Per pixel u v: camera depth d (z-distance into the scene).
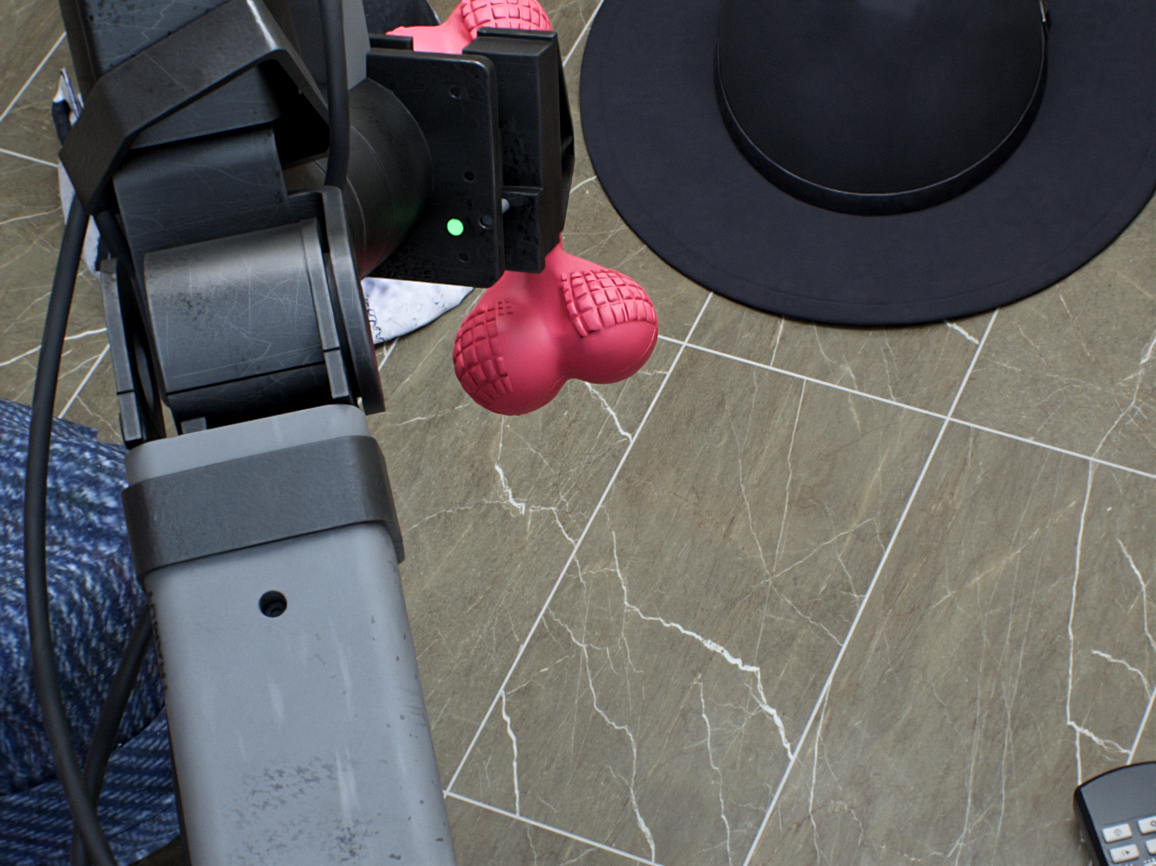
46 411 0.737
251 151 0.738
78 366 1.344
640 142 1.395
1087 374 1.291
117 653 1.102
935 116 1.316
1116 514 1.242
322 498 0.665
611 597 1.237
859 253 1.337
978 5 1.299
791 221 1.352
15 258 1.389
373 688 0.653
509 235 0.865
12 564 1.091
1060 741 1.175
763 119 1.349
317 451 0.668
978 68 1.316
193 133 0.734
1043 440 1.270
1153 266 1.327
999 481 1.258
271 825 0.640
